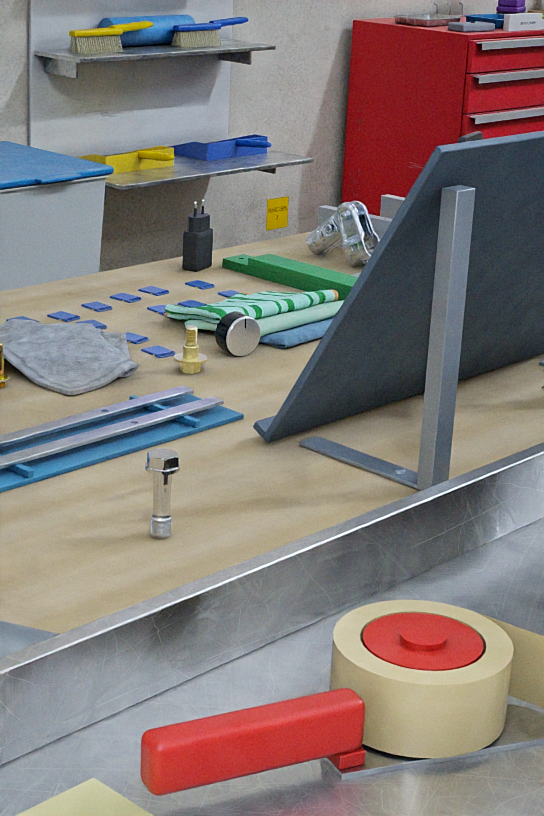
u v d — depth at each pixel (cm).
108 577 110.7
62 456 131.3
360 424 144.1
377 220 206.9
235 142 435.5
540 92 492.5
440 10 526.1
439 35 467.5
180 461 132.9
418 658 90.2
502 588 112.1
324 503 125.7
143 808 83.8
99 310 175.7
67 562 112.7
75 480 127.7
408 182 487.4
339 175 509.7
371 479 131.1
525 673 95.1
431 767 89.1
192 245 193.9
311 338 167.8
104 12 418.1
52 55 399.4
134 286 187.0
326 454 135.9
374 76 488.0
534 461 121.5
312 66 486.3
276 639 102.9
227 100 461.1
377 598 109.6
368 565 108.4
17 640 93.2
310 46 483.2
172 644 95.1
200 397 149.2
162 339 166.7
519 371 162.1
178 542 117.0
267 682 97.5
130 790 85.4
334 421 144.5
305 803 85.0
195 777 83.1
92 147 427.5
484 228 132.5
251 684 97.2
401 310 134.0
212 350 163.8
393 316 133.9
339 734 86.7
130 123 435.4
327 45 488.9
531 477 121.8
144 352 162.0
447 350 124.8
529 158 127.8
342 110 502.3
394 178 491.0
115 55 401.4
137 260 452.9
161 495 116.2
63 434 136.3
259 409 146.7
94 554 114.3
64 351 152.7
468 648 91.7
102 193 373.1
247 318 161.0
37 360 151.7
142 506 123.2
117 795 84.6
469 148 119.5
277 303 170.5
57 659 88.0
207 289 187.3
